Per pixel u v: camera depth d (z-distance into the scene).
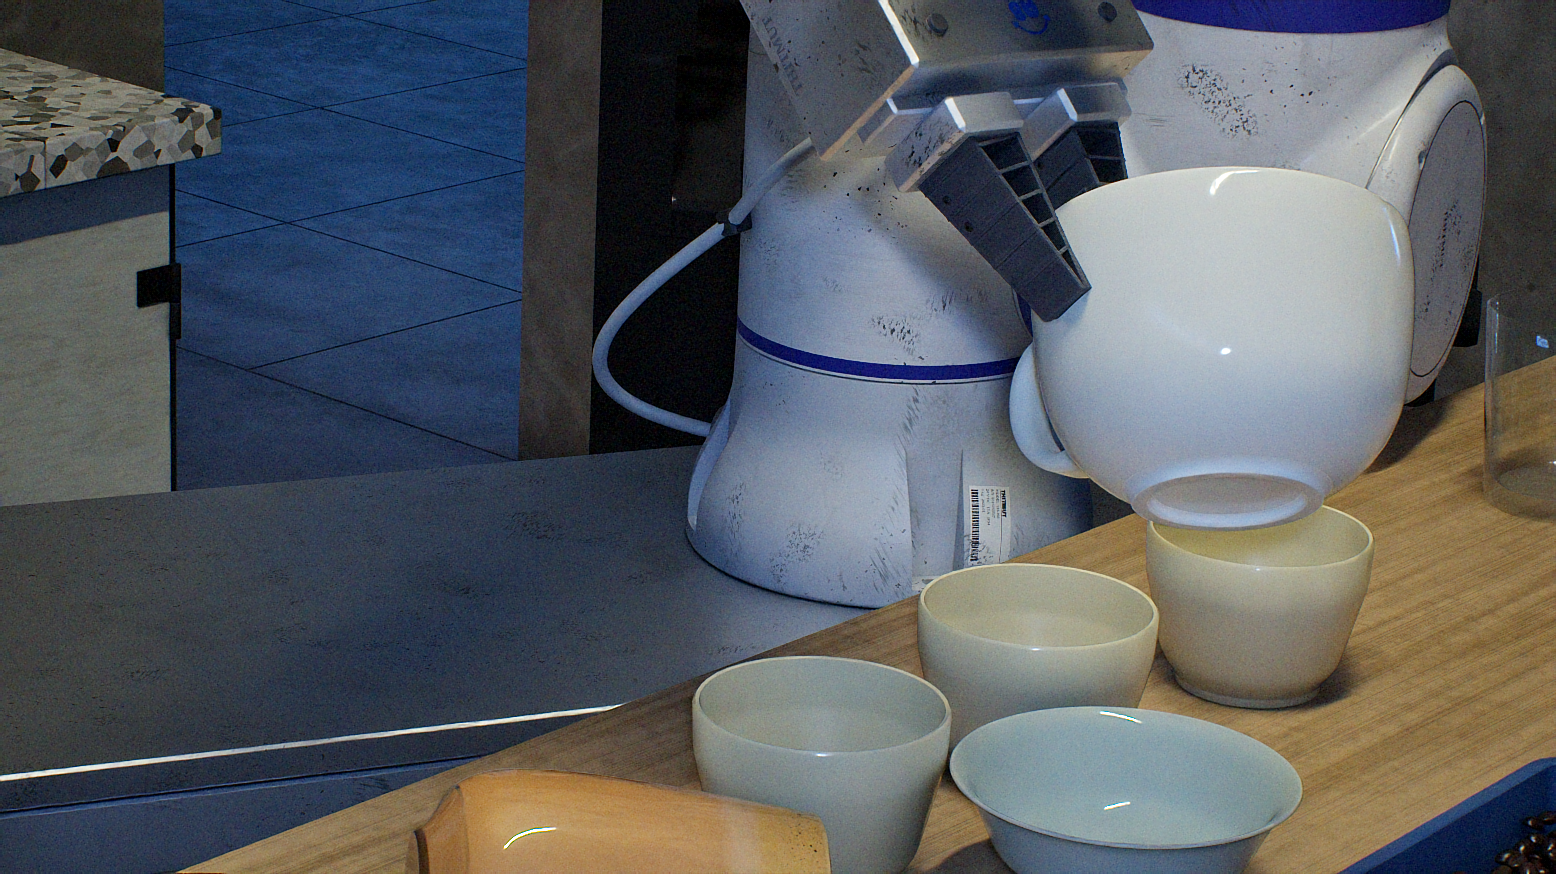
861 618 1.520
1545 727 1.441
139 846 1.605
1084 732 1.309
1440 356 1.757
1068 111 1.088
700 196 2.663
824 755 1.228
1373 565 1.606
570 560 1.844
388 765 1.637
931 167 1.070
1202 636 1.434
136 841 1.603
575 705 1.669
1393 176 1.660
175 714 1.640
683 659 1.727
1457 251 1.752
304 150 6.085
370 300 5.296
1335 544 1.479
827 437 1.799
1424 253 1.700
